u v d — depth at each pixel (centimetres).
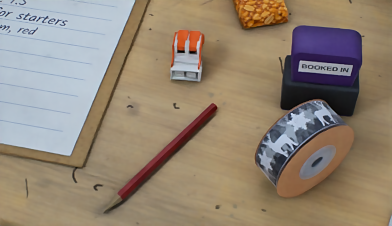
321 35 51.5
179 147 53.6
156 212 49.8
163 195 50.7
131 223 49.2
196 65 57.3
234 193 50.8
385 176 51.6
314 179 50.2
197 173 52.0
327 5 64.0
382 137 54.0
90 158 53.0
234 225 49.0
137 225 49.1
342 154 50.0
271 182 51.4
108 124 55.1
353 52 50.4
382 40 61.0
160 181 51.5
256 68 58.9
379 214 49.5
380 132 54.3
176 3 64.4
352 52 50.3
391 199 50.3
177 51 57.8
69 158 52.5
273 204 50.1
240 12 61.8
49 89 56.9
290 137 46.2
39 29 61.6
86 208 50.1
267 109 56.0
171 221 49.3
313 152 46.9
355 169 52.0
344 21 62.6
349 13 63.3
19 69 58.4
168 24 62.6
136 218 49.5
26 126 54.4
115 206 50.2
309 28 52.0
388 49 60.2
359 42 51.4
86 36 61.0
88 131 54.2
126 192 50.2
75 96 56.4
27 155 52.8
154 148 53.5
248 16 61.1
